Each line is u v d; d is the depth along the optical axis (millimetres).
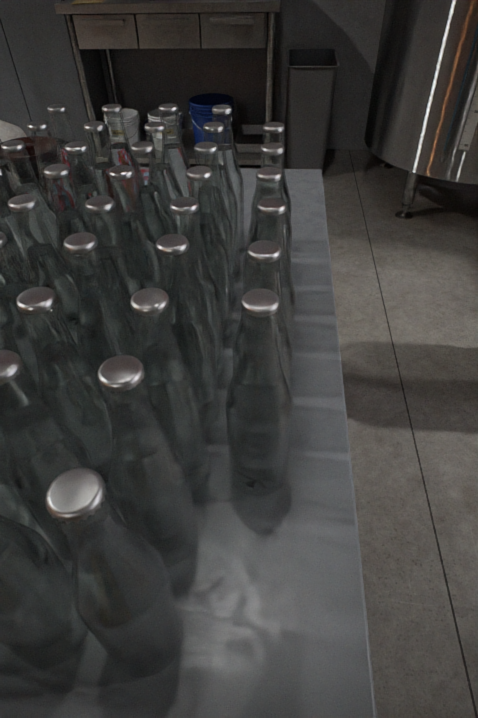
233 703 351
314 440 524
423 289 1999
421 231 2359
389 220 2449
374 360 1689
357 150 3173
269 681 361
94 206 451
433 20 1880
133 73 2979
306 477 490
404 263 2149
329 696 353
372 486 1320
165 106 683
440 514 1255
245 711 347
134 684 361
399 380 1615
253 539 443
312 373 601
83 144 575
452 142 2070
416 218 2459
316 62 2770
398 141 2243
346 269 2122
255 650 376
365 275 2084
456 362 1674
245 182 1032
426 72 1992
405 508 1270
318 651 375
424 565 1158
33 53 2577
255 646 378
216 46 2341
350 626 387
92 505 223
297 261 794
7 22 2487
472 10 1772
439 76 1961
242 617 394
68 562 430
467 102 1952
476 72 1876
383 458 1387
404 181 2797
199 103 2818
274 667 367
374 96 2358
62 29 2488
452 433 1448
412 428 1466
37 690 359
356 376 1633
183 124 3167
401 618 1073
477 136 2014
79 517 220
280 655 373
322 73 2444
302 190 996
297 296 722
